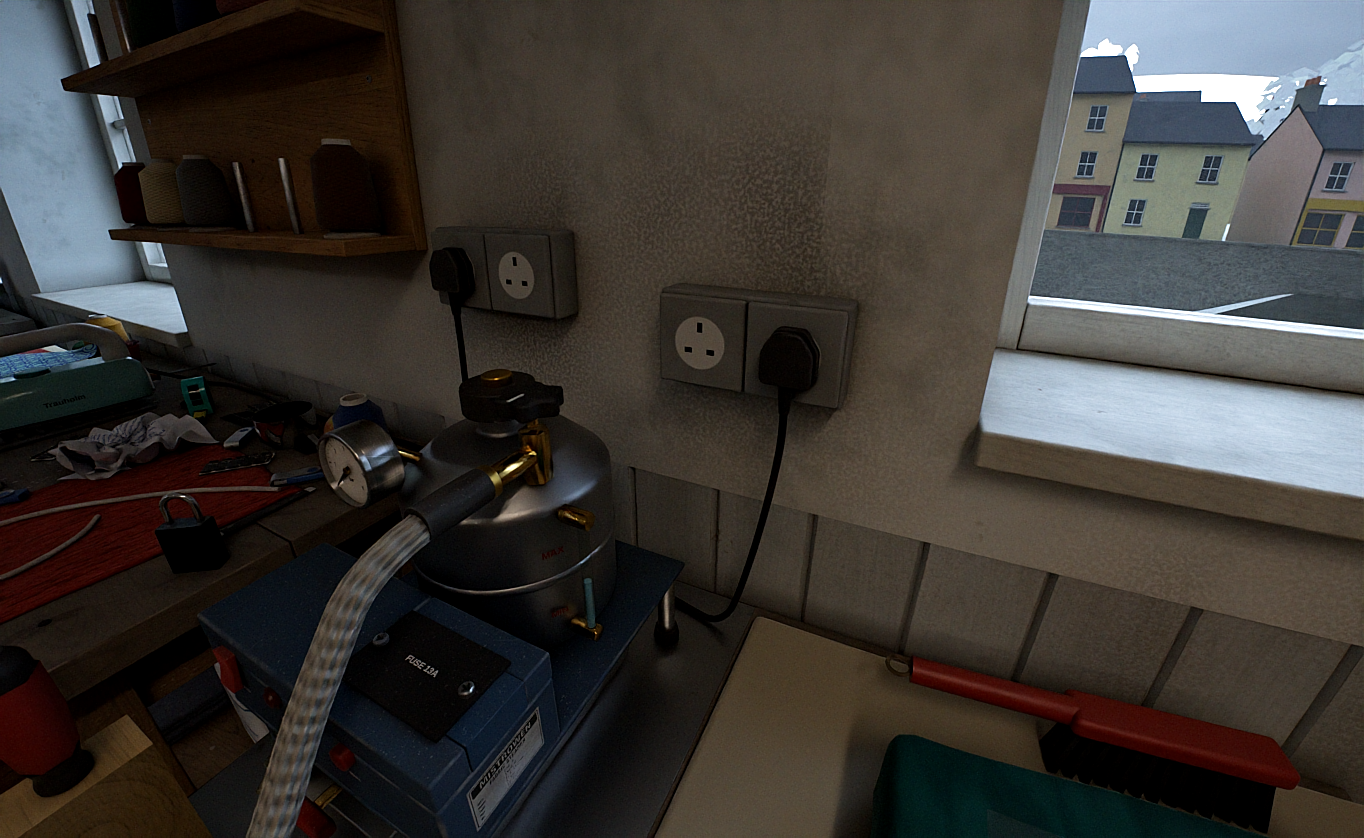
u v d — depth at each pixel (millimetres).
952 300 397
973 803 293
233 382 941
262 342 891
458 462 361
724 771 389
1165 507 376
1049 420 416
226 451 677
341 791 336
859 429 464
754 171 430
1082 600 425
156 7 602
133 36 606
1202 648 395
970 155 361
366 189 564
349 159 543
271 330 863
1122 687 433
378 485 333
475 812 261
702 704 456
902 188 387
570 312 542
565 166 507
